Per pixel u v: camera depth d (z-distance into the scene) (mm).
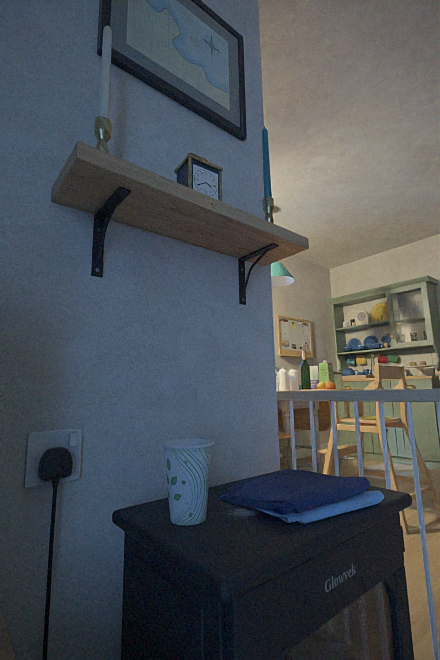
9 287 581
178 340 780
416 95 1953
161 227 752
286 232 831
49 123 666
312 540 435
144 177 594
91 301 666
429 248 3806
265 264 987
